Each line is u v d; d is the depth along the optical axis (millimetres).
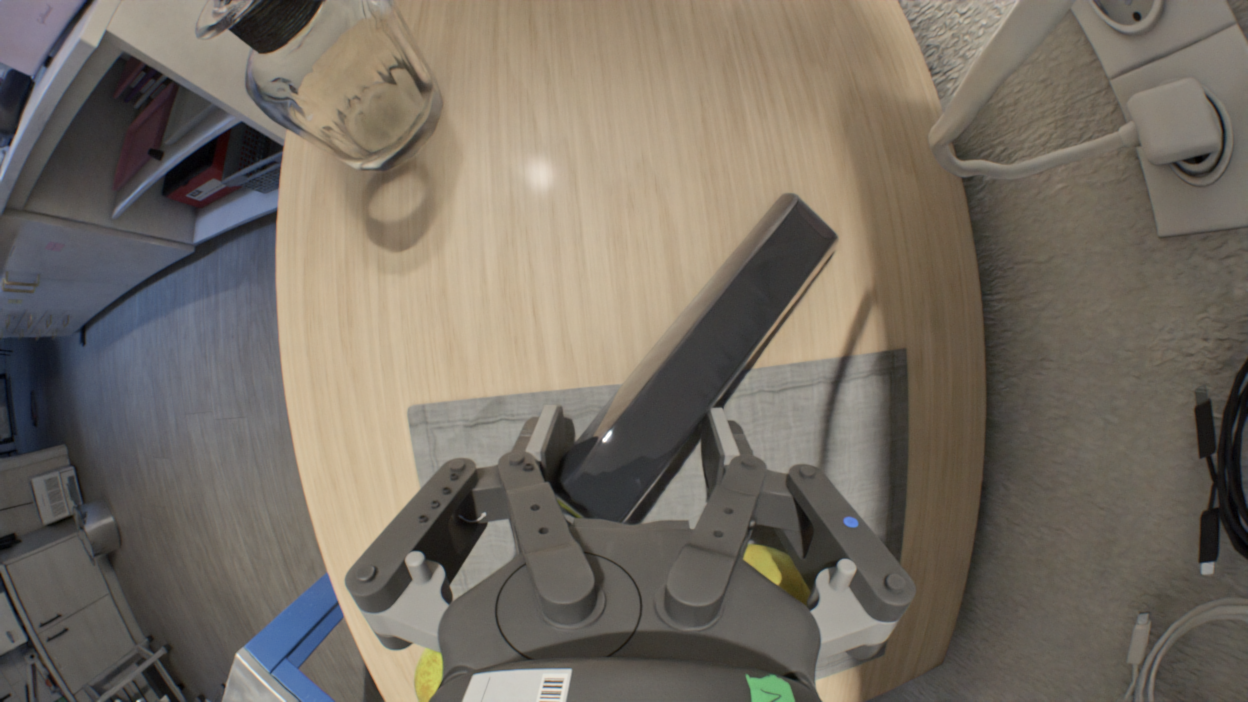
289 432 918
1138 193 77
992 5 122
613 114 181
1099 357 124
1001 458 203
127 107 314
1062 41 86
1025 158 152
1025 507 177
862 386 194
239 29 60
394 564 83
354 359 178
